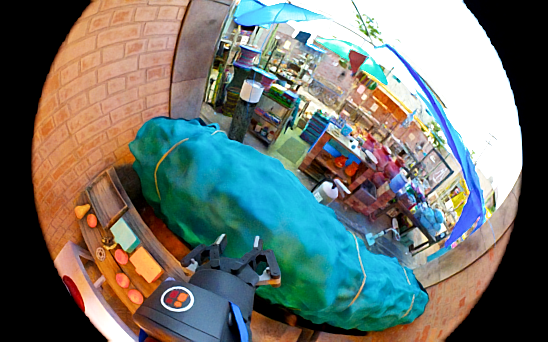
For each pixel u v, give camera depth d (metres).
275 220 0.484
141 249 0.378
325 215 0.678
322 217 0.651
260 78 2.083
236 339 0.050
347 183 2.131
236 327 0.060
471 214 0.434
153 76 0.559
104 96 0.336
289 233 0.482
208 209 0.468
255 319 0.613
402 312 0.389
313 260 0.471
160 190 0.602
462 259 0.341
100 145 0.433
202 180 0.487
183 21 0.447
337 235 0.669
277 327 0.602
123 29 0.207
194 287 0.067
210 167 0.523
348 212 2.220
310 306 0.451
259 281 0.143
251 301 0.107
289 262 0.471
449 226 2.554
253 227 0.451
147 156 0.550
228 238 0.460
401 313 0.385
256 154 0.683
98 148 0.424
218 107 2.684
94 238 0.264
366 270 0.616
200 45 0.668
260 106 2.423
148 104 0.646
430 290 0.478
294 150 2.723
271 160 0.684
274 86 1.903
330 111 5.812
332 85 5.599
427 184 6.004
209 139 0.602
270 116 2.187
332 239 0.614
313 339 0.543
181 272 0.449
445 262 0.530
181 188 0.463
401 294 0.470
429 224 1.726
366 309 0.427
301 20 1.277
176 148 0.566
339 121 2.623
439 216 1.469
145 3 0.191
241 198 0.457
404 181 1.748
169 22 0.392
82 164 0.325
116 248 0.330
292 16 1.624
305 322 0.889
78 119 0.226
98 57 0.182
